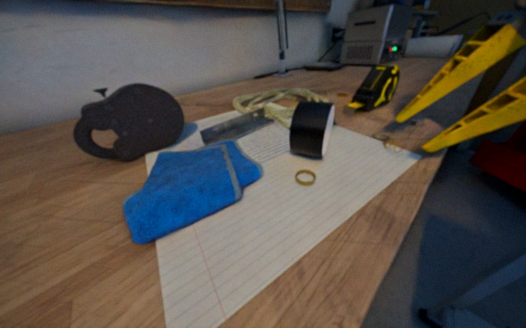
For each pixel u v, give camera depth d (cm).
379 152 20.6
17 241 14.0
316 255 11.4
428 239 97.2
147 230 11.7
